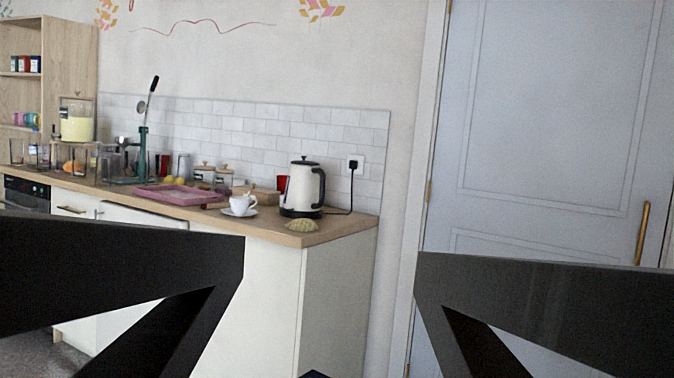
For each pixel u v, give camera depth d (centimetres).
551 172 165.8
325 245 165.0
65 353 238.9
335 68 208.7
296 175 180.1
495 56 173.1
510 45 170.1
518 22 168.1
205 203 184.1
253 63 233.2
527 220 171.1
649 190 151.0
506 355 7.5
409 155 193.0
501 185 175.0
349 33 203.8
